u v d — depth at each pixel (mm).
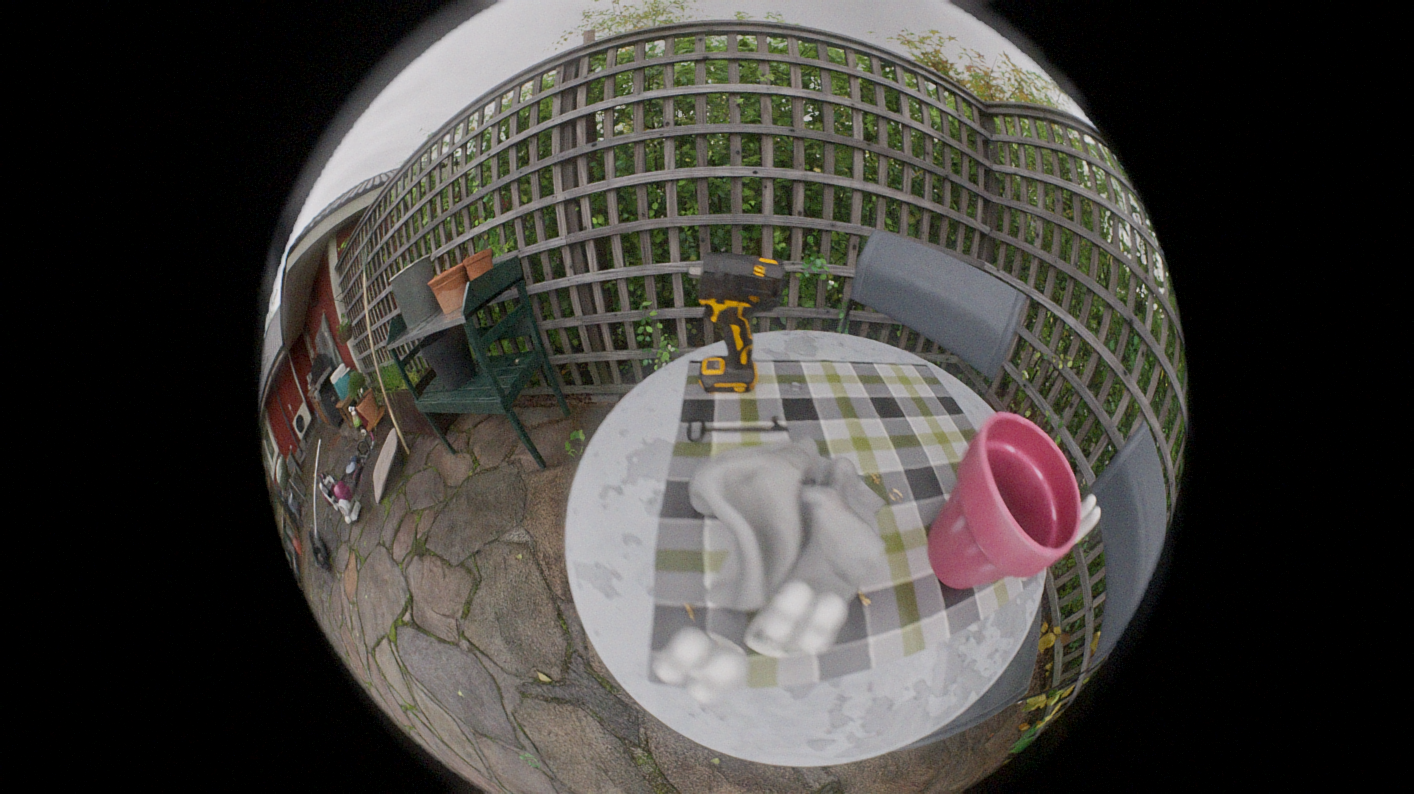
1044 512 122
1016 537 90
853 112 616
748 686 134
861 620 167
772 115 745
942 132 564
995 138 410
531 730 254
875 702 103
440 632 424
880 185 811
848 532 165
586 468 296
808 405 366
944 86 335
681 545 232
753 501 201
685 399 379
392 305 984
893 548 211
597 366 1430
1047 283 549
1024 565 83
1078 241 268
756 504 199
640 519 252
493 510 965
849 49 358
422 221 719
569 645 598
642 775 215
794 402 371
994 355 454
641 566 216
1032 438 153
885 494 260
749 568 160
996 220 784
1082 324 392
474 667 381
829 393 382
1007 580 147
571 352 1354
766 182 875
